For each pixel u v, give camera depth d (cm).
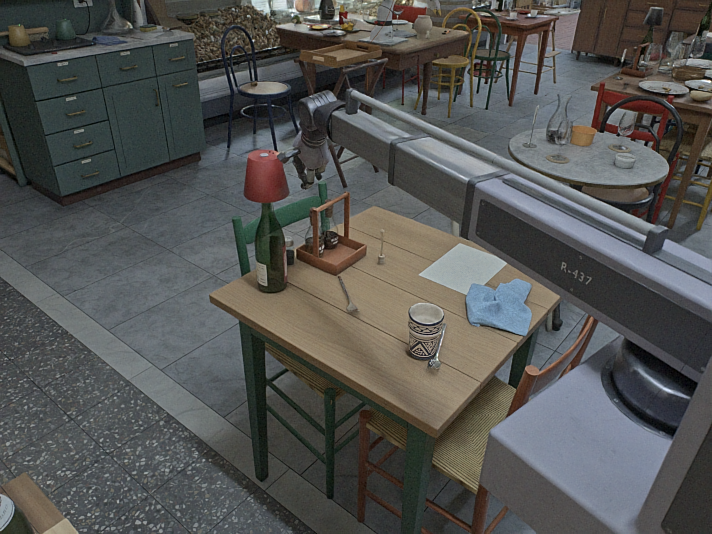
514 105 569.6
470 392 123.9
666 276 61.2
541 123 523.5
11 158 371.7
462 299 153.3
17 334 254.3
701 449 44.6
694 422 44.5
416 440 128.7
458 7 572.3
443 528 179.8
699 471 45.4
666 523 49.4
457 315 147.3
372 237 180.7
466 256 172.1
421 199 93.8
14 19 336.3
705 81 350.5
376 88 610.7
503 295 150.5
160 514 181.6
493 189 79.1
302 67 372.7
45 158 342.6
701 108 313.1
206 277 296.4
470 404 163.3
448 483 193.9
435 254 172.8
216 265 306.4
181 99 391.2
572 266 70.0
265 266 148.6
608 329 267.5
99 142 356.9
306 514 182.8
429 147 94.6
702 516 46.5
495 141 480.2
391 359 132.3
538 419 64.4
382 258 166.1
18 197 369.8
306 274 161.8
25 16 340.2
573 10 598.9
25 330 256.8
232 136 475.3
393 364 130.9
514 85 554.6
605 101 310.1
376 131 103.1
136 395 224.8
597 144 259.0
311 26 482.0
